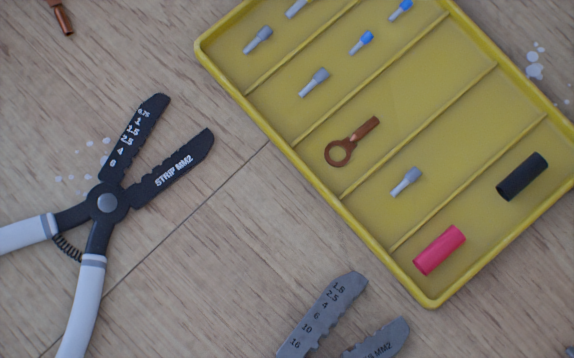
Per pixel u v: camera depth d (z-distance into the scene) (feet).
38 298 2.069
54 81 2.154
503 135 2.128
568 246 2.096
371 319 2.065
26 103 2.145
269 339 2.056
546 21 2.186
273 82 2.146
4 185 2.112
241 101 2.103
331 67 2.153
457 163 2.117
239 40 2.163
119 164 2.102
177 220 2.100
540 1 2.194
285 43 2.163
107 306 2.067
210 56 2.156
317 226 2.100
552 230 2.102
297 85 2.146
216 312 2.066
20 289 2.072
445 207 2.099
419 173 2.092
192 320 2.062
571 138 2.116
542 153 2.122
